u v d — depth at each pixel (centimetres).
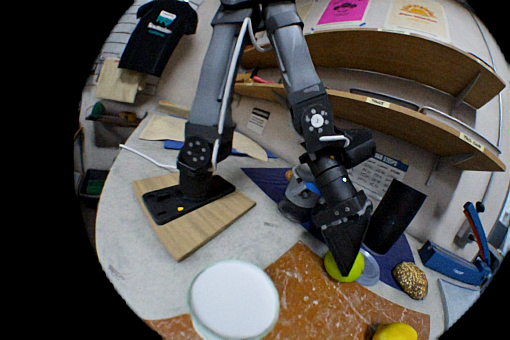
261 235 20.9
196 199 18.0
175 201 15.4
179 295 5.7
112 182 8.9
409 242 34.8
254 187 36.1
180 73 80.4
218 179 27.7
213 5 61.6
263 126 99.5
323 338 6.3
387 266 21.0
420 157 43.5
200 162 15.5
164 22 33.0
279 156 87.6
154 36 34.2
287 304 10.5
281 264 16.5
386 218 25.2
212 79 13.9
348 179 18.7
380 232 25.2
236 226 20.3
